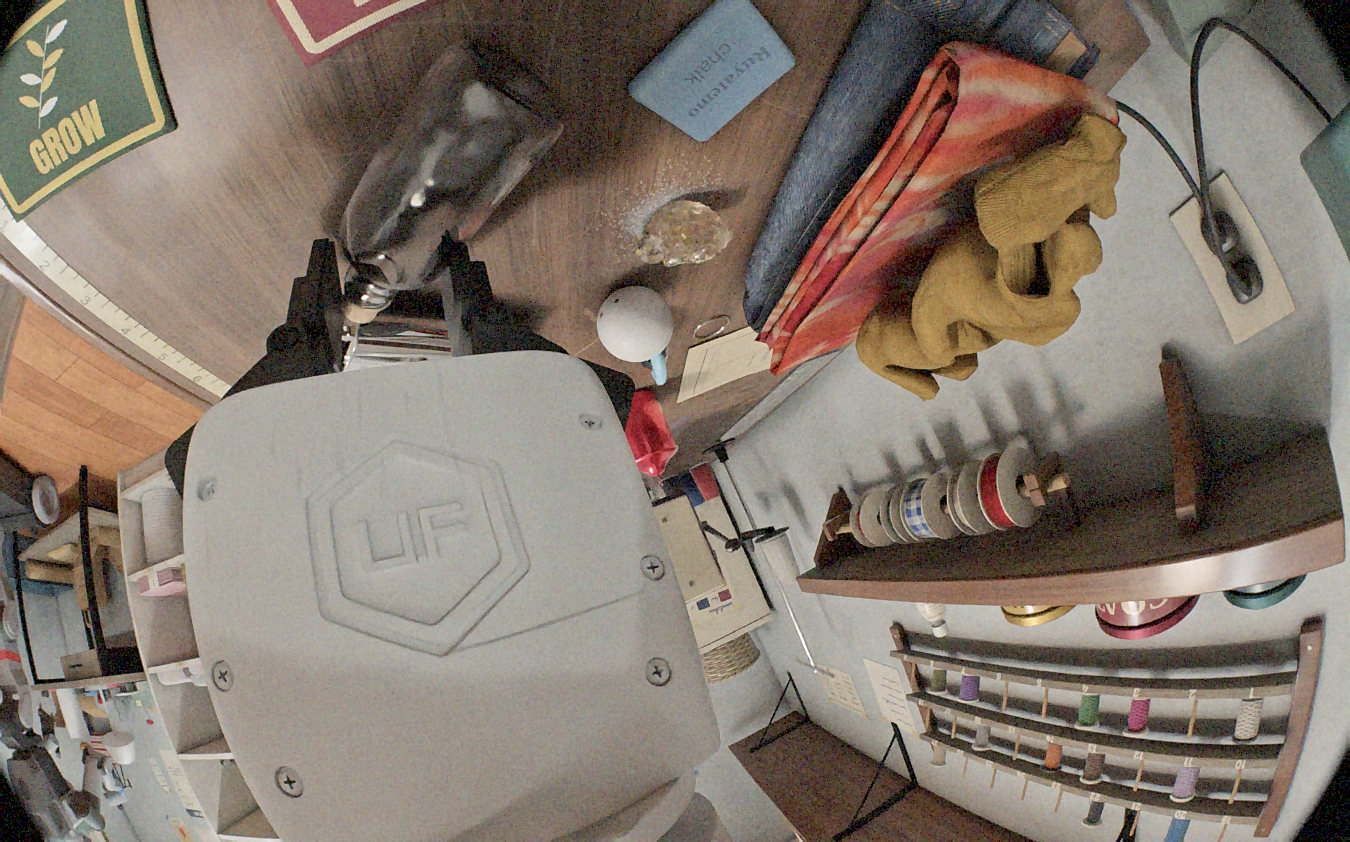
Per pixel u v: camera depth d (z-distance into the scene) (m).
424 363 0.085
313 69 0.065
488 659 0.058
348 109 0.082
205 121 0.055
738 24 0.098
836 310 0.252
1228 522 0.123
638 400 0.409
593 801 0.051
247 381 0.081
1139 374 0.241
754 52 0.110
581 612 0.070
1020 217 0.109
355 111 0.084
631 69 0.113
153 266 0.075
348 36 0.062
